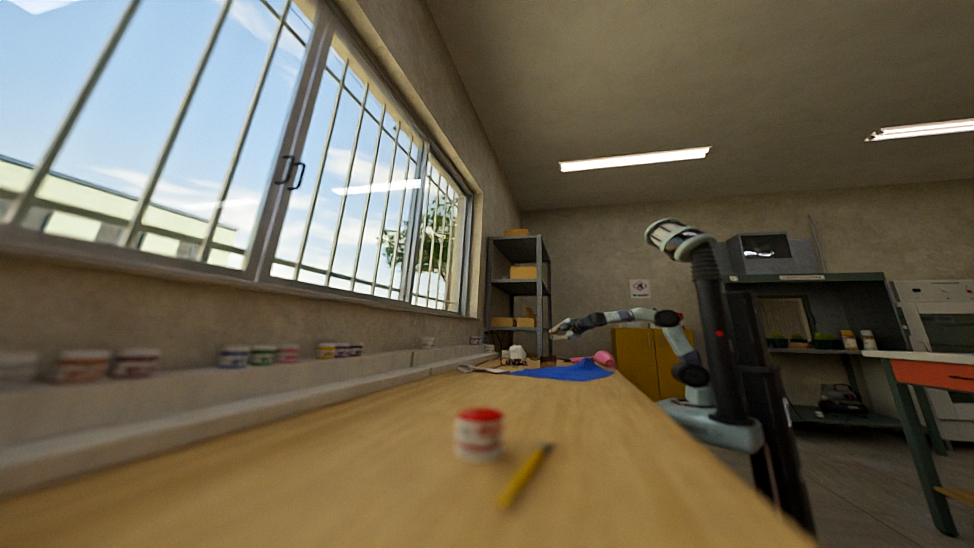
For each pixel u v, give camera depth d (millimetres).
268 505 270
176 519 248
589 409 647
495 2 1550
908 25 1614
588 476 341
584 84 2045
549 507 278
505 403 683
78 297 427
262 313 677
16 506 260
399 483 315
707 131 2482
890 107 2181
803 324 2928
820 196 3362
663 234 946
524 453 401
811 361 2955
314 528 241
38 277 396
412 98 1451
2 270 371
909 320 2443
